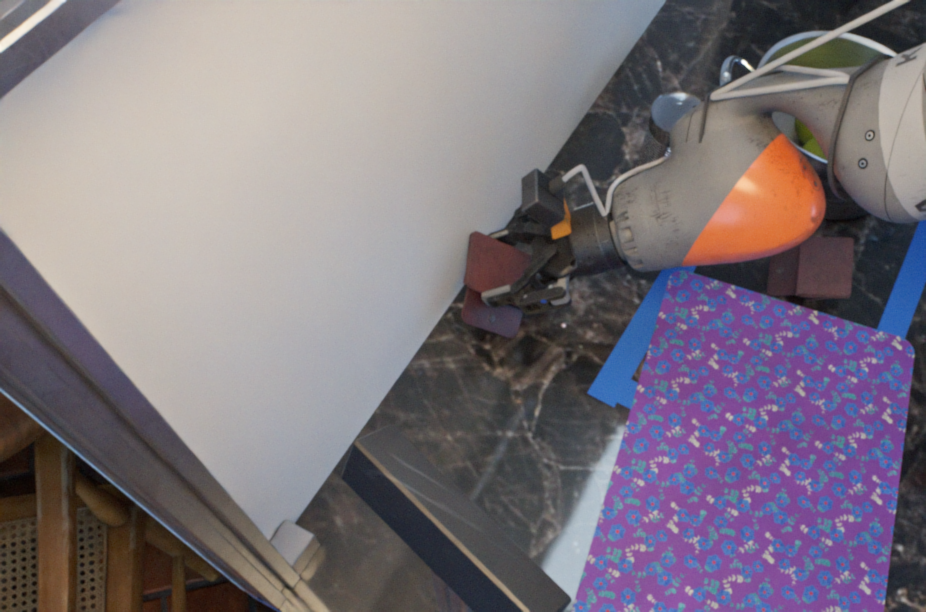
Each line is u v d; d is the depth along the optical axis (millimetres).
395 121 603
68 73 328
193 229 447
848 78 606
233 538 619
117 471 428
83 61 332
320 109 505
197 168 426
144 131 380
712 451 892
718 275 998
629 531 842
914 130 573
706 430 902
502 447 869
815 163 965
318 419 739
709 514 860
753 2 1220
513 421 884
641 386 917
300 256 569
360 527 815
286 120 478
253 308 544
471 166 791
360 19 499
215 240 470
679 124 732
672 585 823
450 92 667
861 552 861
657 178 753
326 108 511
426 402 882
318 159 531
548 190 755
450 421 876
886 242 1050
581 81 997
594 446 882
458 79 670
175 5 362
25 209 340
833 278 963
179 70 382
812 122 648
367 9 501
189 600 1483
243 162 460
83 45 328
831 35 631
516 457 866
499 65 735
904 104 576
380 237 676
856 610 833
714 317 968
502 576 331
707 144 715
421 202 720
